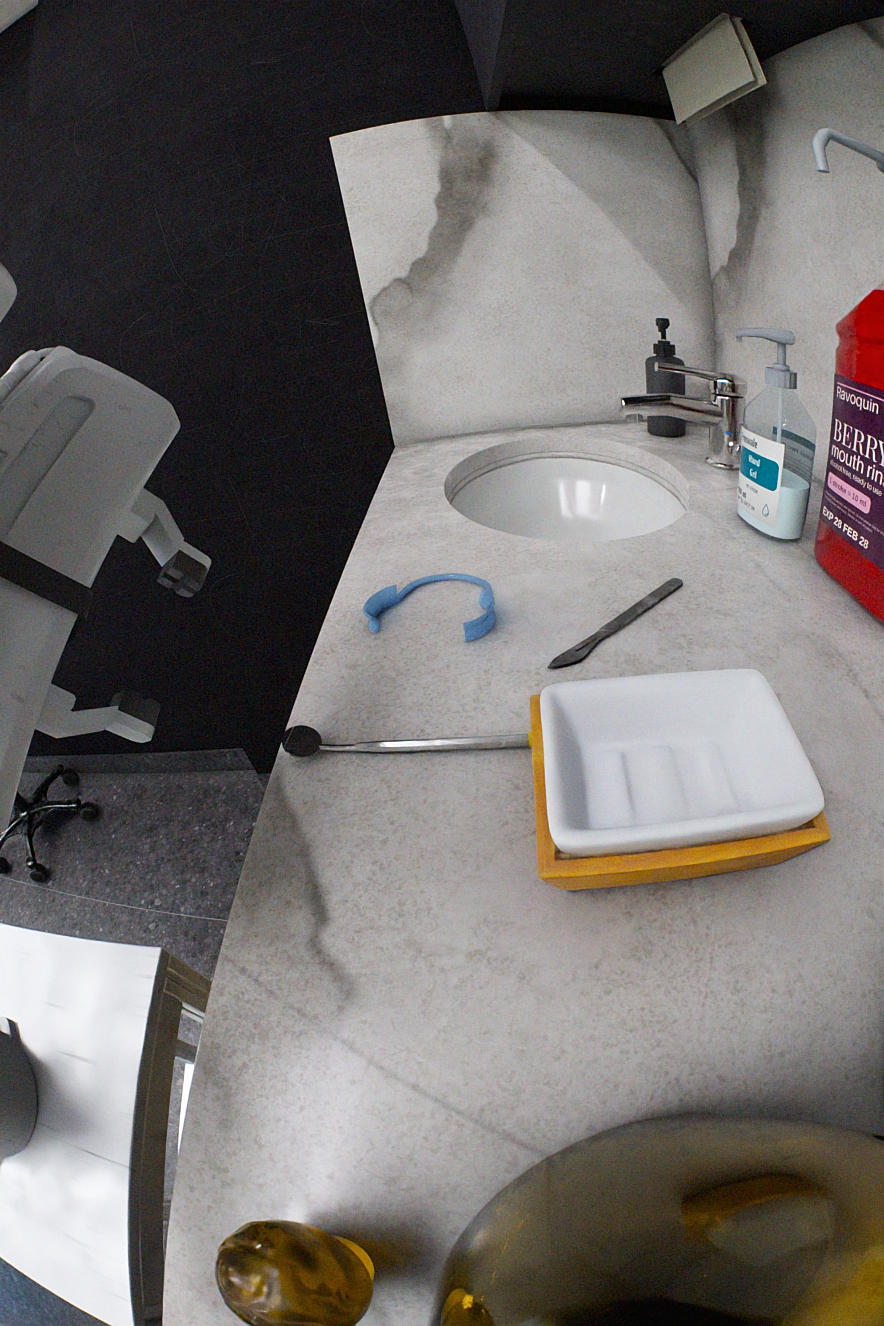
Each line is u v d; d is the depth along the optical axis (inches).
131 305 25.87
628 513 28.32
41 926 46.47
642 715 8.76
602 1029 5.86
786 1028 4.91
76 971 13.94
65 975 13.76
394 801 9.99
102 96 12.36
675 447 25.52
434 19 11.66
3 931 15.20
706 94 9.10
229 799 60.57
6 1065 9.32
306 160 20.08
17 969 13.74
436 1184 4.36
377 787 10.35
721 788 7.55
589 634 13.12
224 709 51.28
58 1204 6.00
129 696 6.59
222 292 26.15
